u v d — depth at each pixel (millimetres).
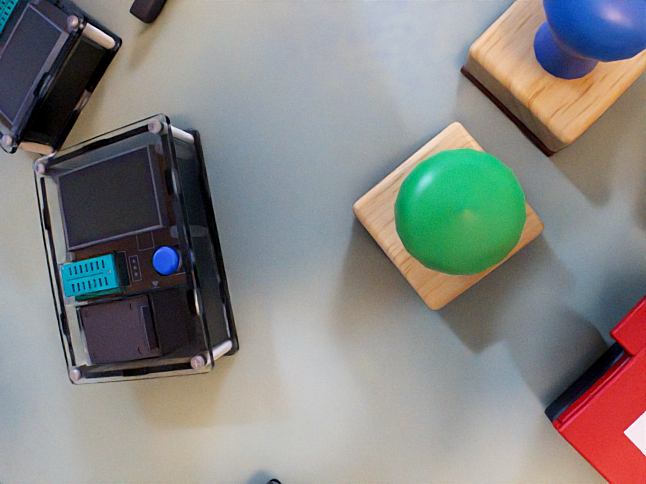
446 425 162
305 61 173
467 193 96
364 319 169
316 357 176
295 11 173
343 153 169
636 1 83
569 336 148
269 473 183
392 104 164
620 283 143
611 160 142
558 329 149
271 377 181
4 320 226
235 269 184
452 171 98
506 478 156
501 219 95
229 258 185
